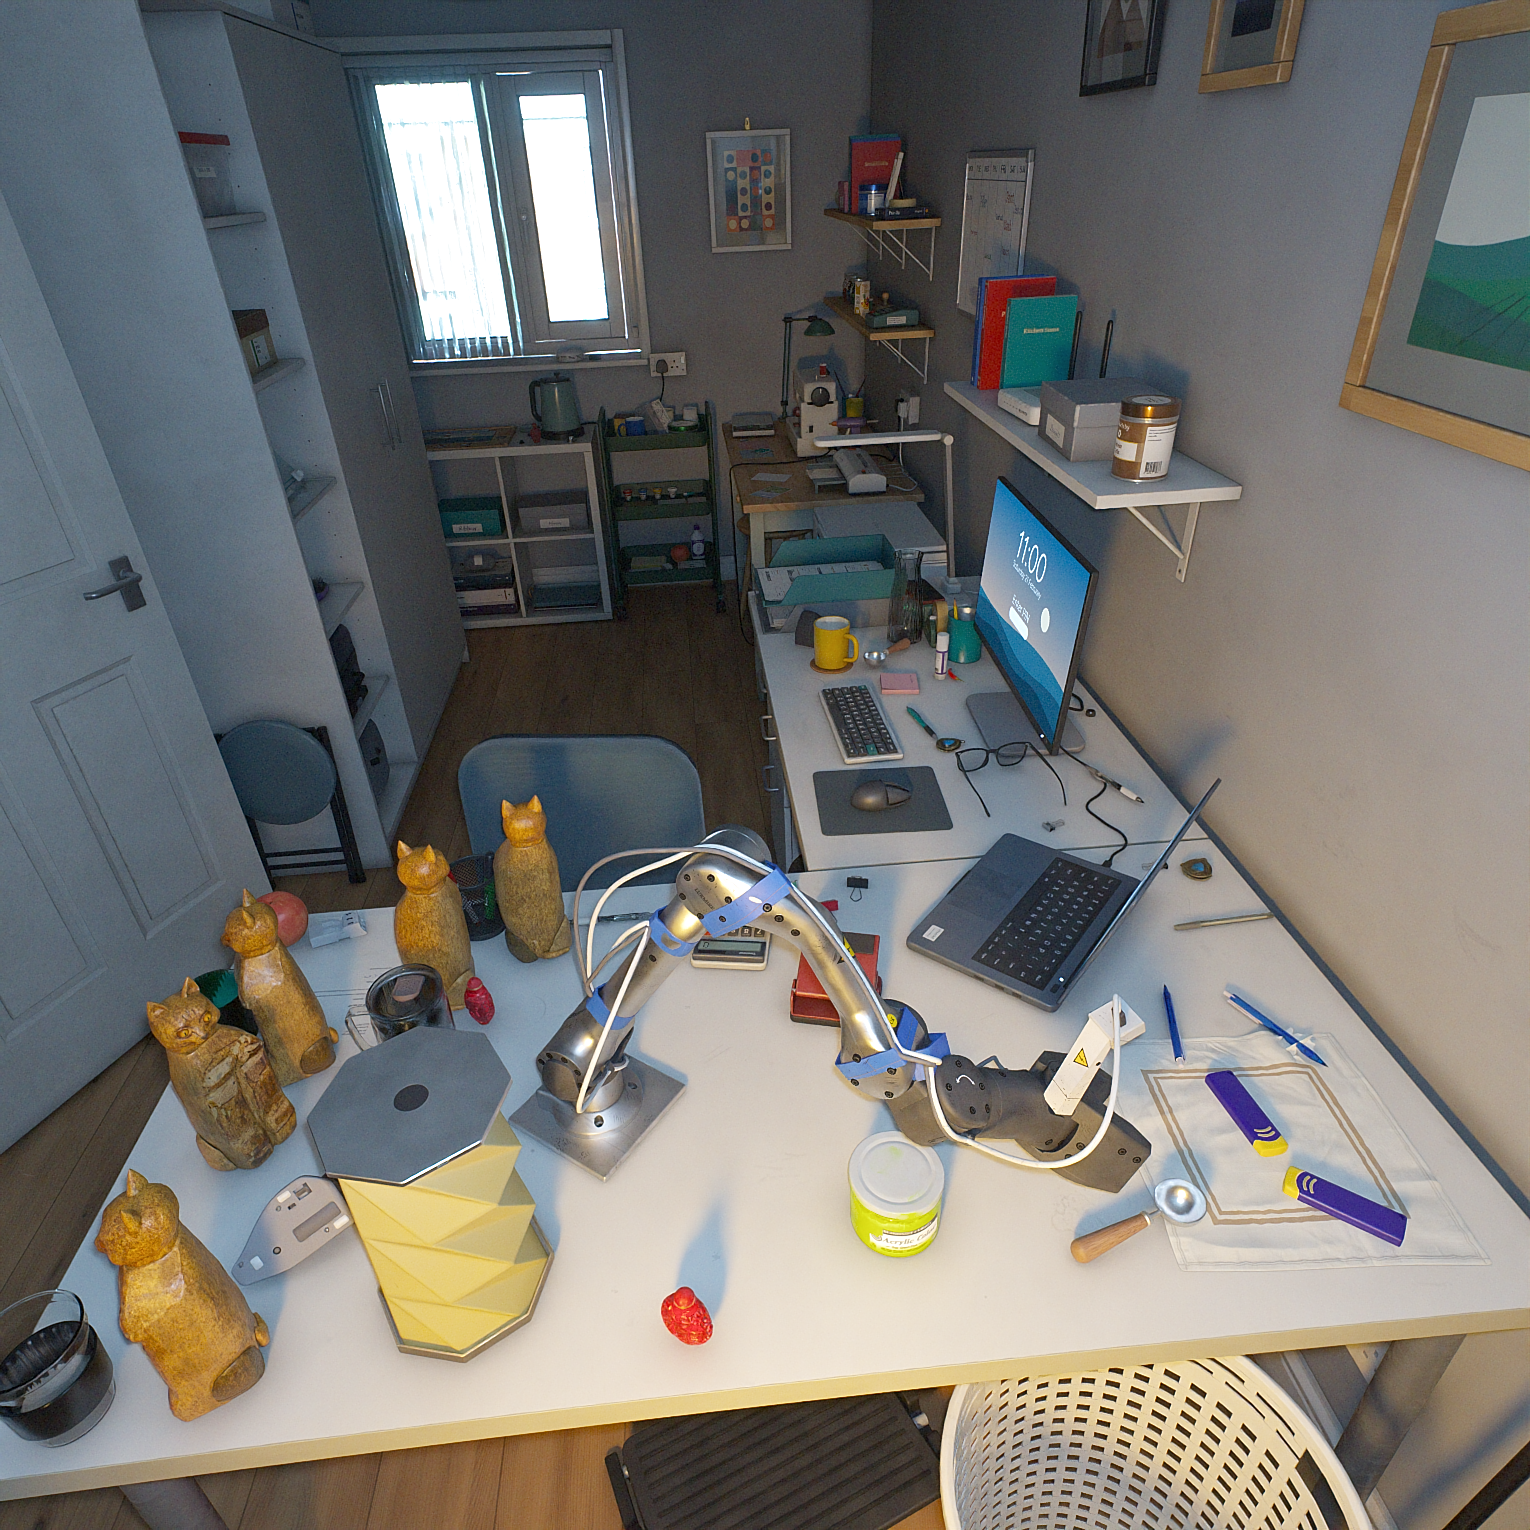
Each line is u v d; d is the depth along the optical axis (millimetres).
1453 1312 938
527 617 4277
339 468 2669
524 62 3639
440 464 4280
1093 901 1433
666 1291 979
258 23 2363
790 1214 1044
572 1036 1070
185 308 2054
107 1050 2211
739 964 1354
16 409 1828
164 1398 915
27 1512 1495
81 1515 1488
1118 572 1897
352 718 2718
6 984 1983
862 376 4239
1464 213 1014
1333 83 1213
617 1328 950
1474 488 1041
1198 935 1388
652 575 4215
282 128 2454
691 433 3916
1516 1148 1056
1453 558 1076
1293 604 1360
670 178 3802
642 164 3770
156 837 2233
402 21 3493
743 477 3482
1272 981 1307
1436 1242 995
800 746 1876
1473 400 1023
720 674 3819
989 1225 1026
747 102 3698
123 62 1842
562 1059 1058
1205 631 1595
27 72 1839
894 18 3288
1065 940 1366
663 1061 1228
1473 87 992
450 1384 913
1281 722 1408
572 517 4130
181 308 2054
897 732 1908
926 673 2121
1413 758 1157
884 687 2041
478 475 4318
